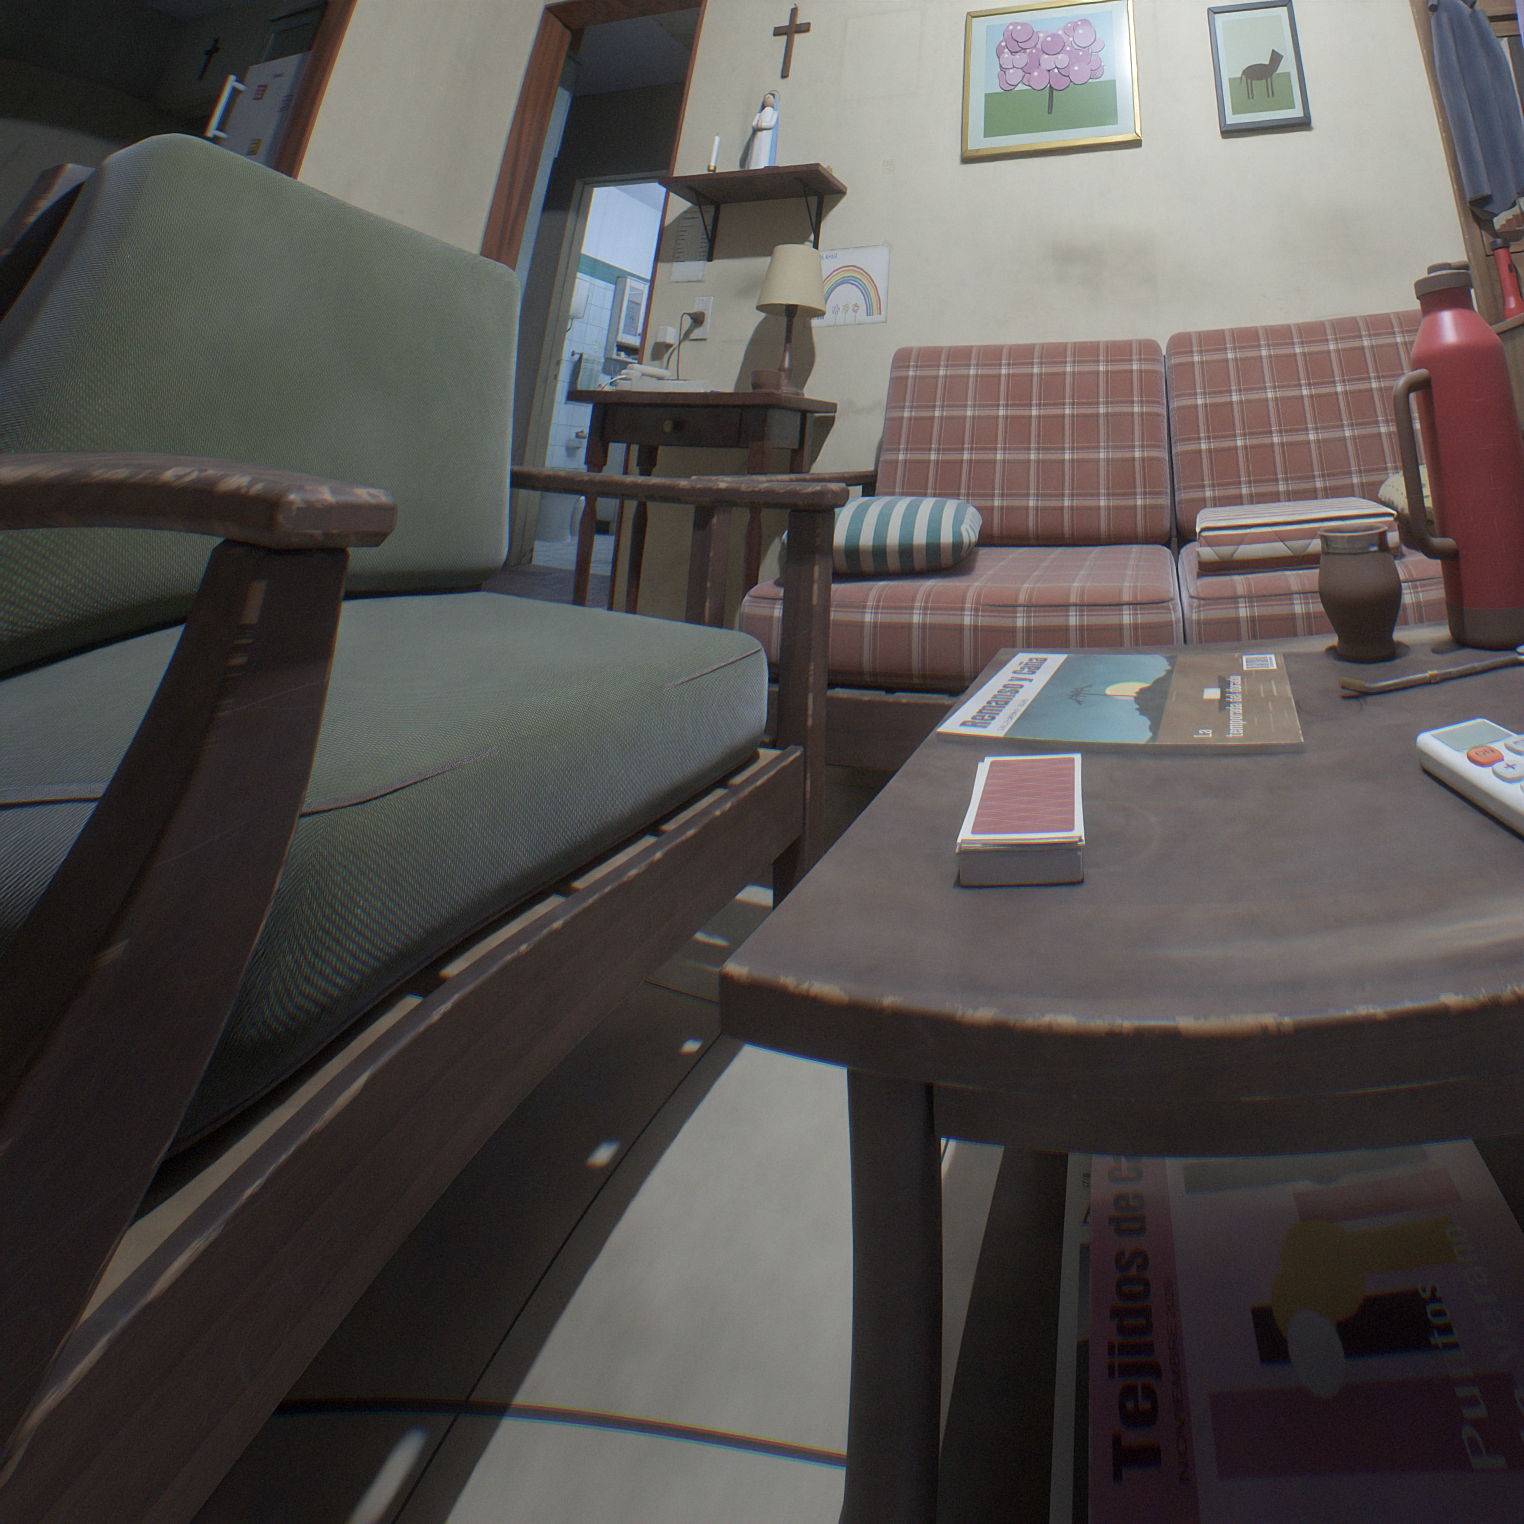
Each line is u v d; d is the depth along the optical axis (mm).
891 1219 189
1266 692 474
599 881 421
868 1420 170
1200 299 1843
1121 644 935
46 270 426
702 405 1558
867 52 2258
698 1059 546
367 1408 331
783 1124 489
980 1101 210
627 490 851
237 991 214
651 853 474
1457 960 194
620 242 5725
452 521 723
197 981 204
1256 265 1857
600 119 4138
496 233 2231
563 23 2629
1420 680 460
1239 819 313
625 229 5803
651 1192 414
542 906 381
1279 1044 179
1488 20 1906
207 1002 206
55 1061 183
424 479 697
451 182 2085
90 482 255
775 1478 297
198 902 205
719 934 753
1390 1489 204
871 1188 193
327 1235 234
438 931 305
